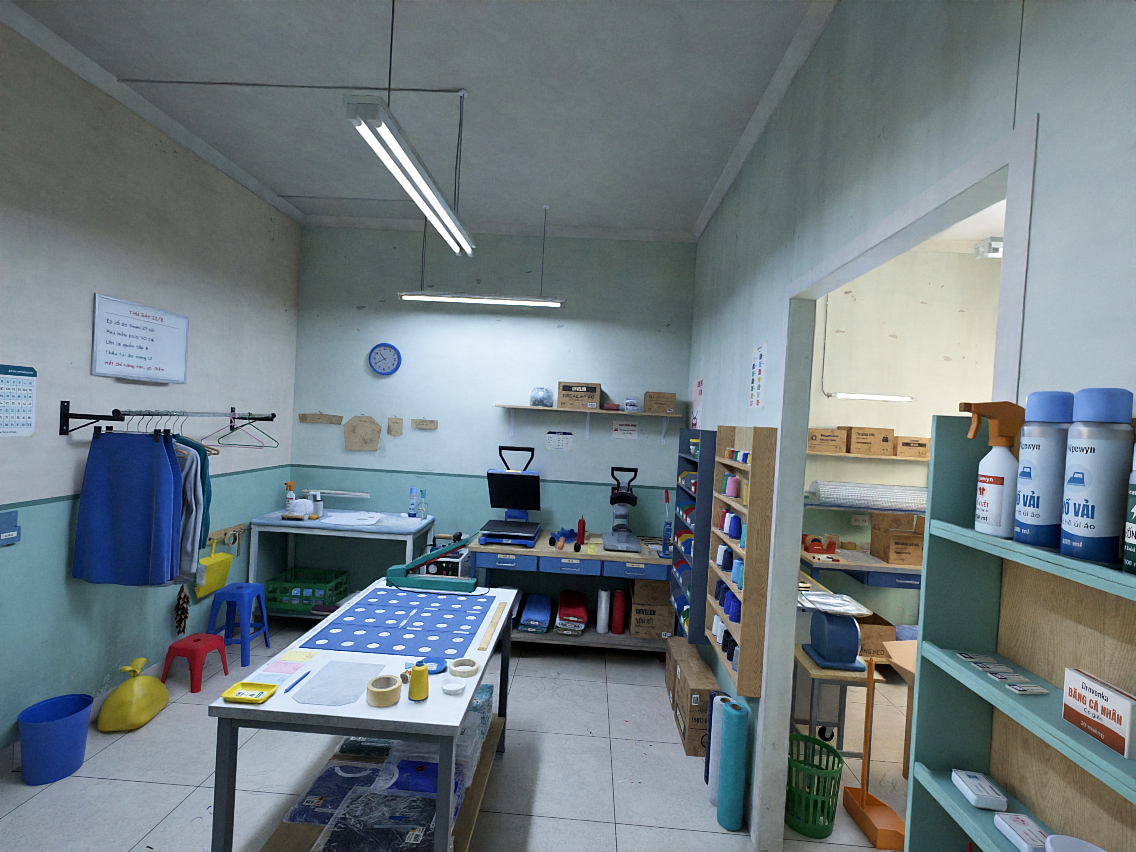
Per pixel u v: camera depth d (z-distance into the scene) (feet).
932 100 4.142
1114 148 2.643
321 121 9.446
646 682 11.386
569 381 14.049
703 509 9.283
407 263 14.203
